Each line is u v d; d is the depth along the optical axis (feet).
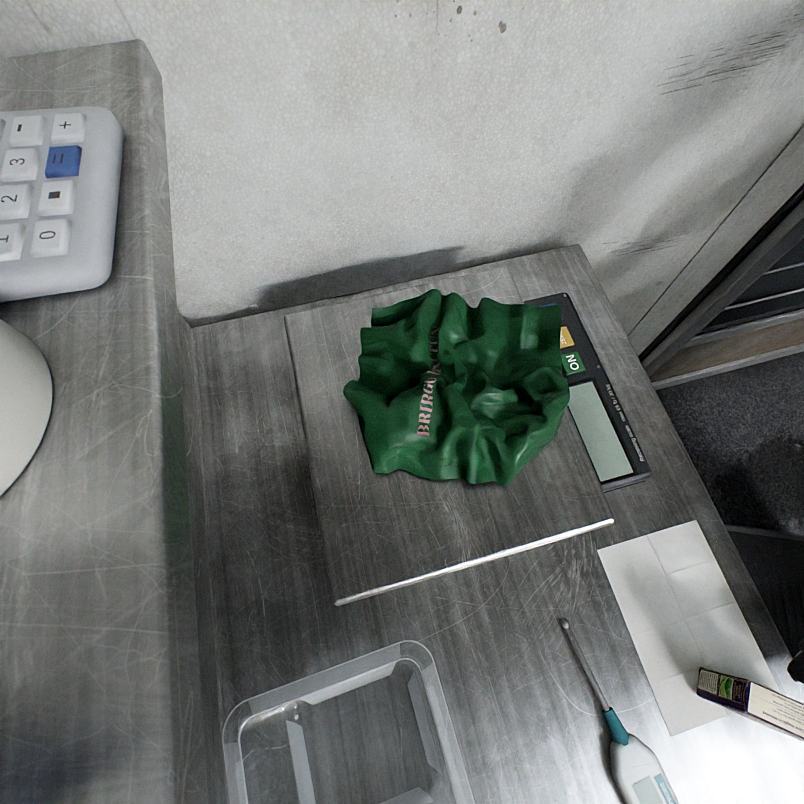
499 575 1.591
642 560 1.611
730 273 3.006
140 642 0.437
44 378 0.530
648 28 1.389
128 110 0.739
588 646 1.505
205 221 1.592
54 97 0.750
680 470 1.745
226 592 1.563
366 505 1.445
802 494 4.630
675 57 1.503
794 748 1.399
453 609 1.547
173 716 0.419
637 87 1.568
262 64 1.198
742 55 1.565
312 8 1.116
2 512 0.484
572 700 1.445
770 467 4.740
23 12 0.986
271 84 1.248
